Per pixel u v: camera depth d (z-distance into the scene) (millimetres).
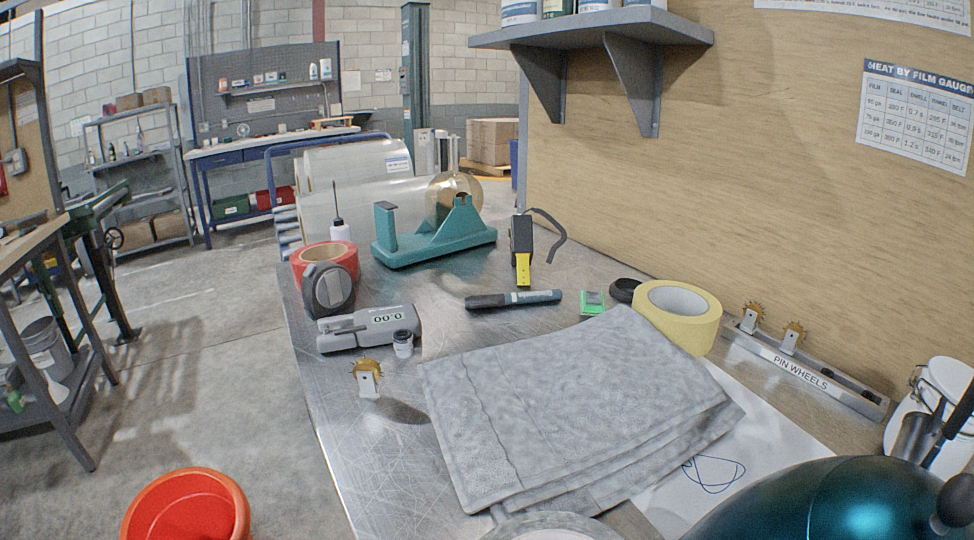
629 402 343
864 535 104
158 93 2583
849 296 374
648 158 598
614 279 643
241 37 4115
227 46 4092
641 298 478
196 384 1522
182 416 1328
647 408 336
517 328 510
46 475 829
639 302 468
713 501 266
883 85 276
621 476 292
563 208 805
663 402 338
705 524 198
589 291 558
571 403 360
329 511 1059
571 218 792
